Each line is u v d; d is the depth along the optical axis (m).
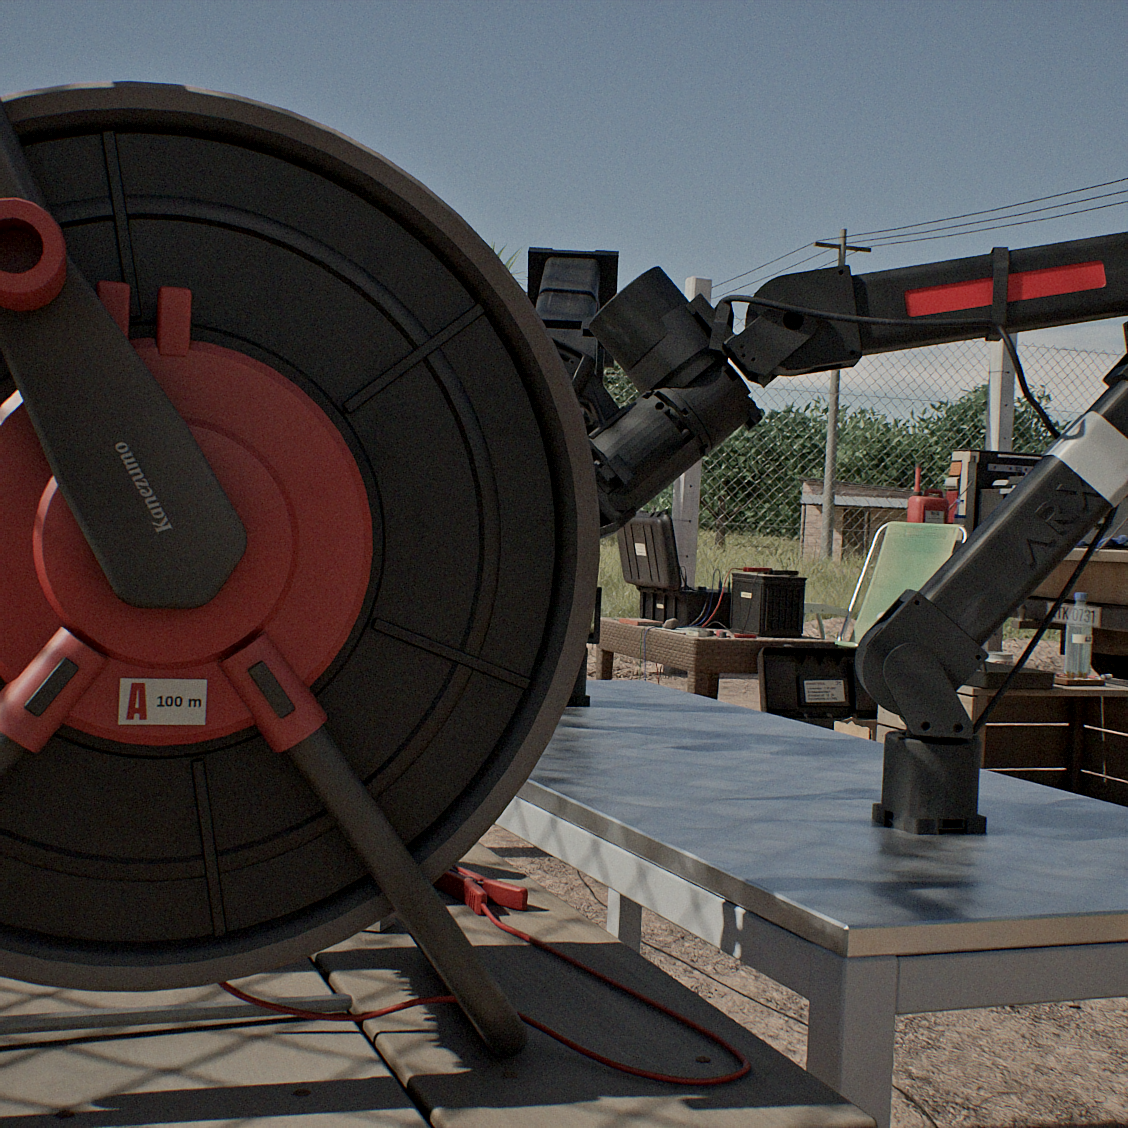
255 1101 0.617
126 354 0.564
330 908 0.629
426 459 0.639
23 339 0.554
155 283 0.608
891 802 1.051
